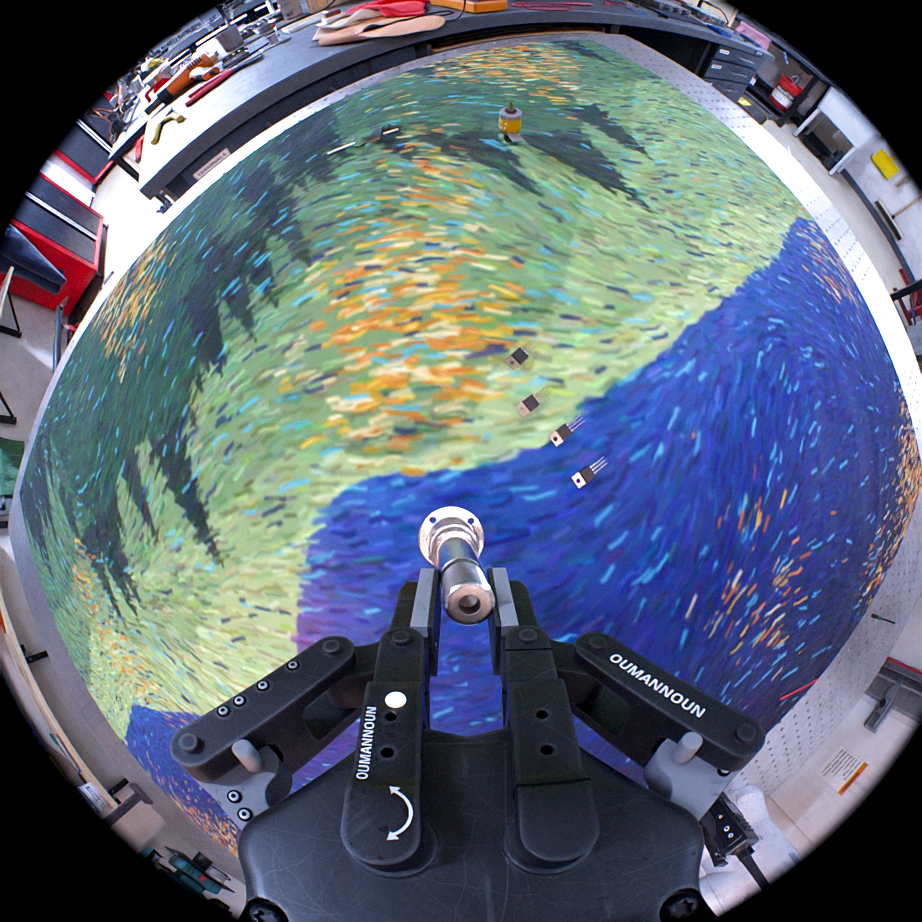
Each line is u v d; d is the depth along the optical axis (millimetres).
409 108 280
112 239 1295
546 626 251
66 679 258
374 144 274
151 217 1278
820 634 239
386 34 285
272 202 276
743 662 243
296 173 278
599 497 254
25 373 743
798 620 242
